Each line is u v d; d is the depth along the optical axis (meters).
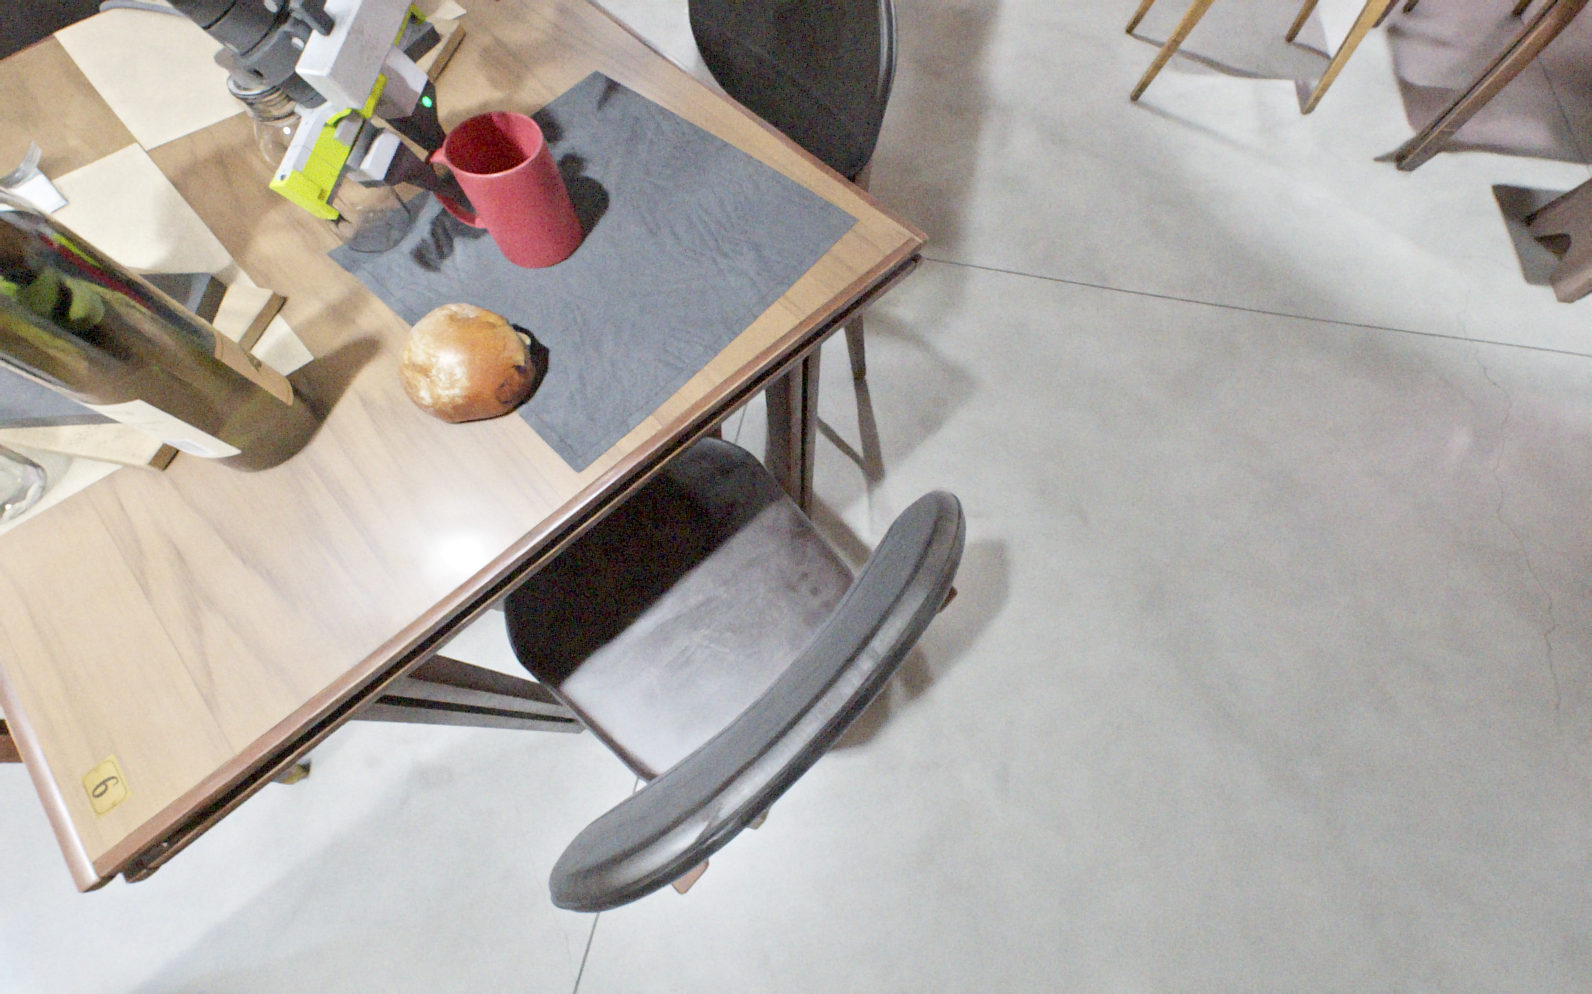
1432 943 1.022
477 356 0.453
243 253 0.565
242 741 0.394
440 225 0.570
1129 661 1.203
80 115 0.639
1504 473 1.373
